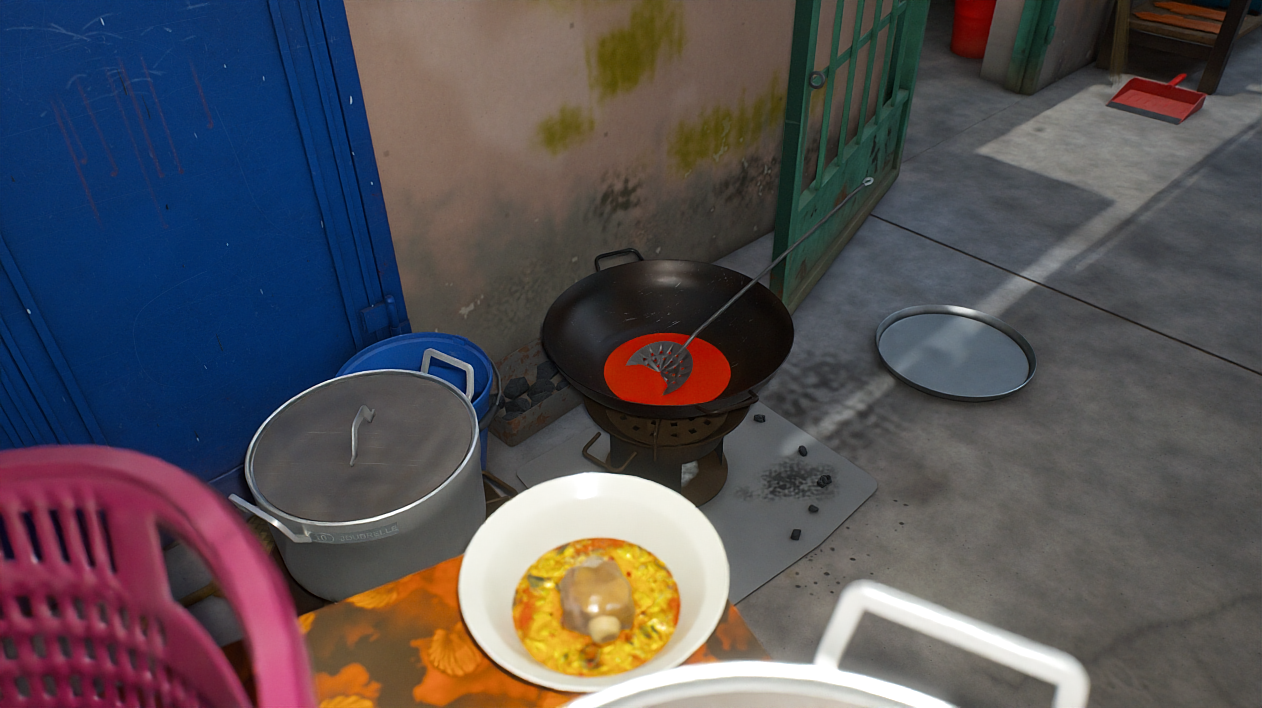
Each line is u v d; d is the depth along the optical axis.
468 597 0.542
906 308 2.077
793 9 2.079
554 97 1.708
